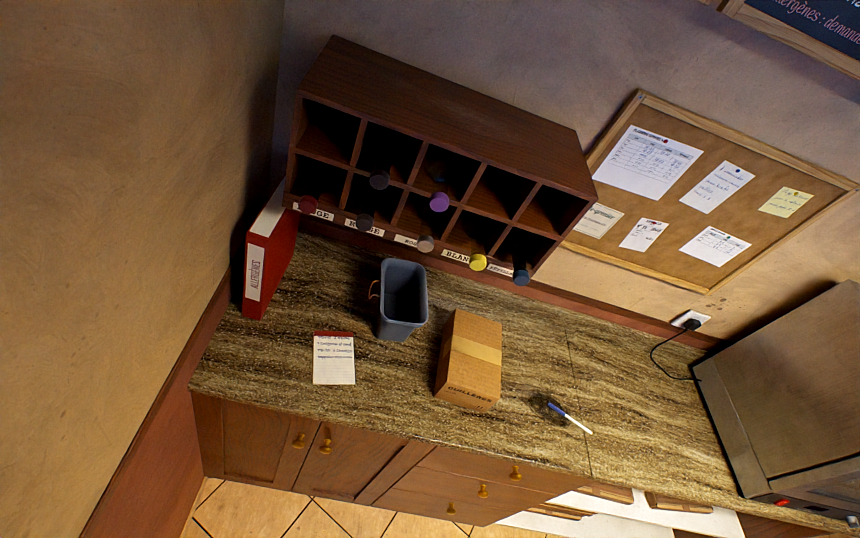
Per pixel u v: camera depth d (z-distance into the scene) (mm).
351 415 1002
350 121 850
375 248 1269
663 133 911
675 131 905
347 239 1251
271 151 1050
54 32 303
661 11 760
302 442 1081
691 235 1111
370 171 766
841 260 1150
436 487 1347
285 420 1063
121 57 384
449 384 1042
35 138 315
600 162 976
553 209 896
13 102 287
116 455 652
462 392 1064
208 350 987
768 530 1582
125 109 413
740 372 1331
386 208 883
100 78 365
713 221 1071
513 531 1821
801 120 881
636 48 808
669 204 1045
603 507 1529
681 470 1224
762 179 972
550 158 801
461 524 1768
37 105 308
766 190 992
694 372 1489
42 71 303
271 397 967
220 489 1565
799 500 1179
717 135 898
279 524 1557
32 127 309
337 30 830
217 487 1568
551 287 1323
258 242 863
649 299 1335
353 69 763
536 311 1386
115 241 466
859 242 1100
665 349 1481
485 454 1068
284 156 1057
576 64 838
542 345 1356
